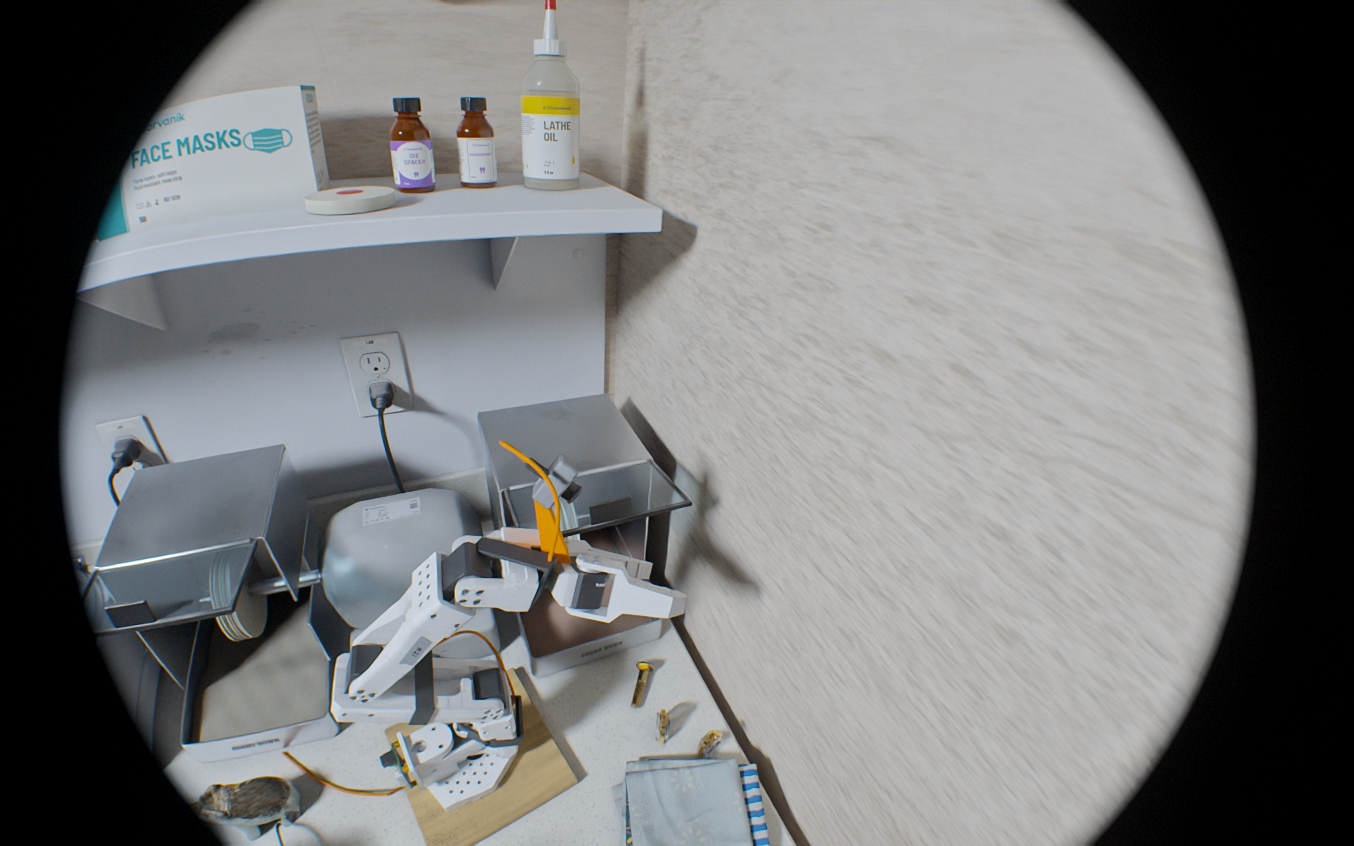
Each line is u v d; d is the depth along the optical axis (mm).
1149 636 195
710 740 534
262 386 595
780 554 466
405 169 435
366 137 512
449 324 655
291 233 342
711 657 654
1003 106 217
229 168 360
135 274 306
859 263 322
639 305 668
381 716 394
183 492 482
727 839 469
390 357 640
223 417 592
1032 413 237
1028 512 247
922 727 335
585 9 525
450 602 362
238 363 569
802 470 415
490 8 490
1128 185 177
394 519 536
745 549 524
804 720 474
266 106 350
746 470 495
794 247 376
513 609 373
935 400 289
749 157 403
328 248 359
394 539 527
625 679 628
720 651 625
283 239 342
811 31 313
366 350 623
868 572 364
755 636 536
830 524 395
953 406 279
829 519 395
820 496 400
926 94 252
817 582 422
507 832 474
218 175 359
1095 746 221
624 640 644
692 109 465
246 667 568
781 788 537
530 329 703
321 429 657
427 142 434
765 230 403
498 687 453
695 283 522
